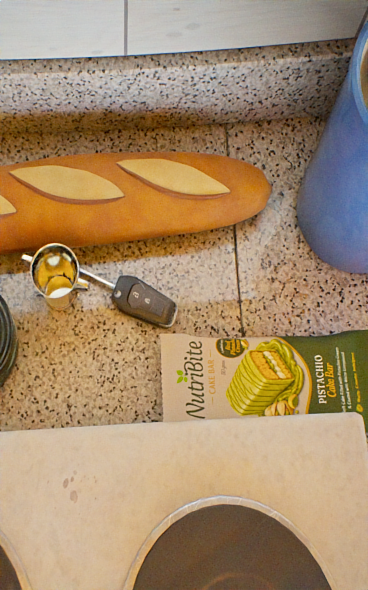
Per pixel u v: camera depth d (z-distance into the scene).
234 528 0.436
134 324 0.560
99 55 0.538
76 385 0.547
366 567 0.441
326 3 0.509
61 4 0.491
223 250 0.577
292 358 0.527
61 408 0.542
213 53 0.542
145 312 0.550
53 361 0.552
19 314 0.562
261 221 0.584
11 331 0.526
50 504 0.449
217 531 0.435
